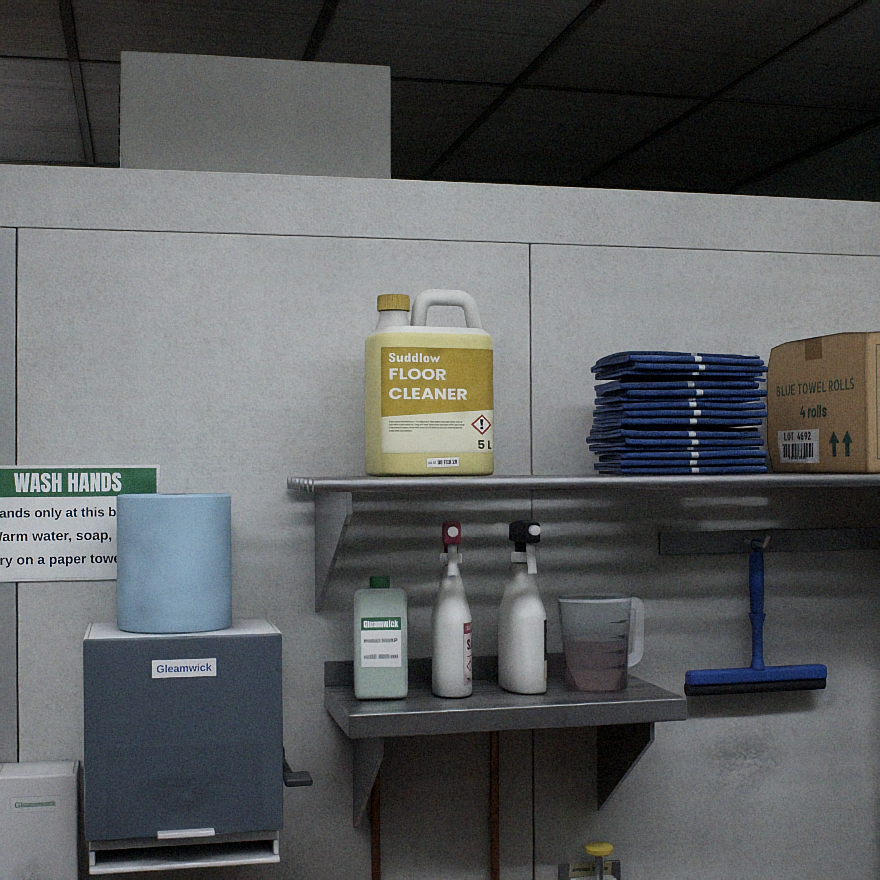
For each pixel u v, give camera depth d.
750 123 4.168
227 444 2.100
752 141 4.403
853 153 4.339
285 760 2.008
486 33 3.287
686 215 2.284
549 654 2.204
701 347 2.285
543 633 2.035
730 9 3.113
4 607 2.020
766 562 2.307
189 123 2.631
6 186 2.031
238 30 3.248
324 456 2.135
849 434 2.022
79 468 2.044
